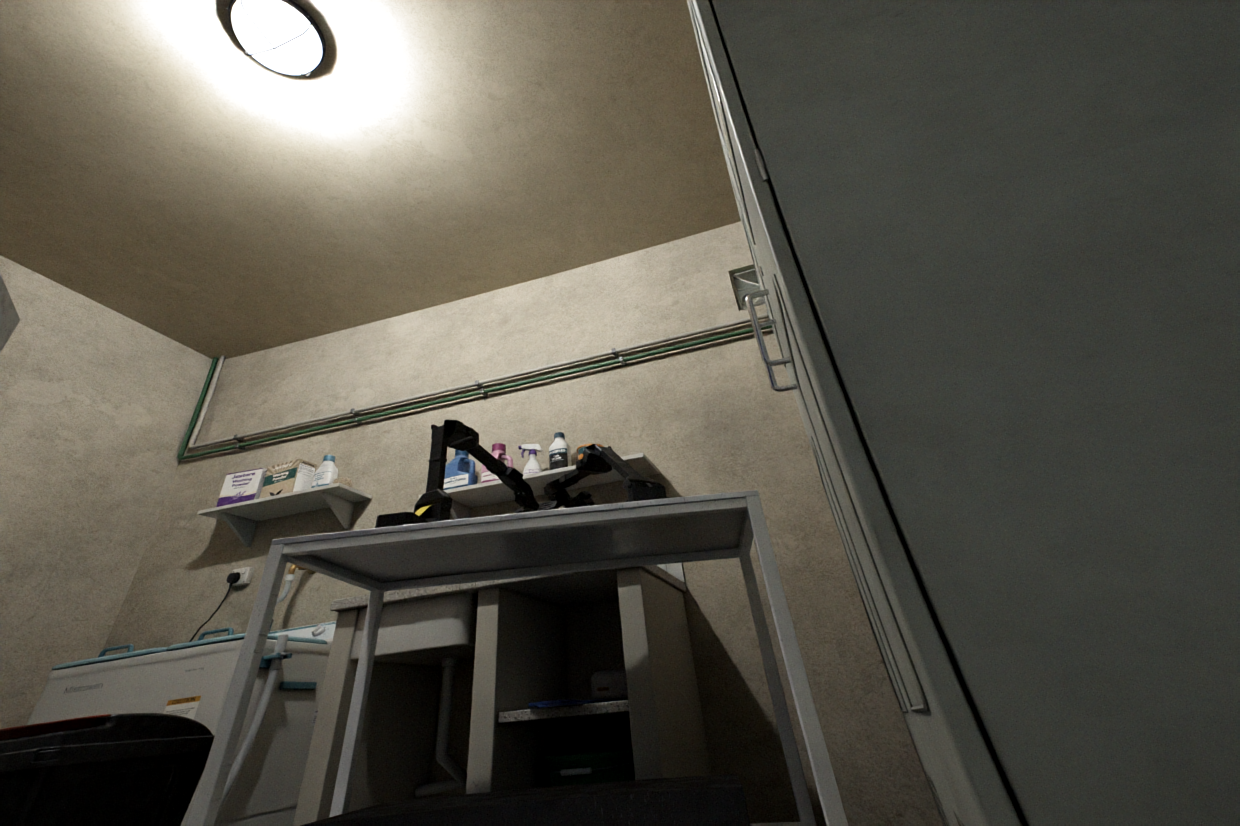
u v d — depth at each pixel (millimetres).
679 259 3072
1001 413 456
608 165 2718
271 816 2031
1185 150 522
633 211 2961
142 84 2337
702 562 2229
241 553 2985
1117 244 497
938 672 389
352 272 3228
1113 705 357
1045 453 433
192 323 3543
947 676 387
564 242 3114
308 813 1732
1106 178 531
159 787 1499
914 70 673
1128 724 352
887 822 1719
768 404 2480
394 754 2019
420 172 2698
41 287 3148
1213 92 541
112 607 3013
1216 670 353
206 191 2747
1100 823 337
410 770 2067
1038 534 409
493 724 1686
